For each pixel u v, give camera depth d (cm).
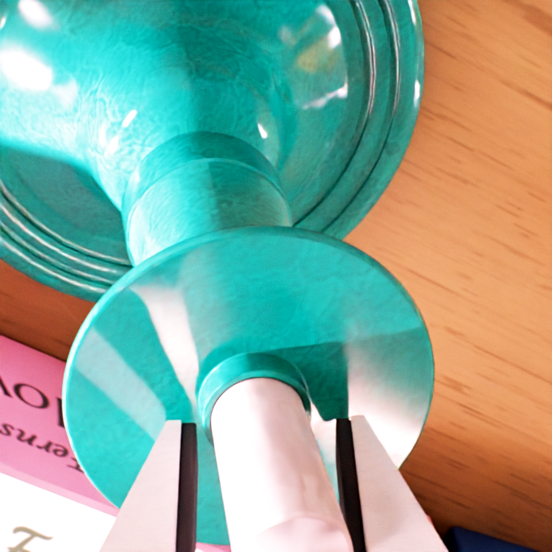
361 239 32.9
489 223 33.2
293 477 17.4
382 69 30.1
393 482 18.4
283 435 18.2
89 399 19.6
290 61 28.5
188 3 27.5
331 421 20.4
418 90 30.5
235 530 17.2
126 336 19.3
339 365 20.0
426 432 35.7
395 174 32.3
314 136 29.9
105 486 20.3
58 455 29.8
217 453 18.8
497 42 31.2
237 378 19.3
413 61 30.1
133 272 18.9
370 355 20.0
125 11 27.4
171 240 22.2
